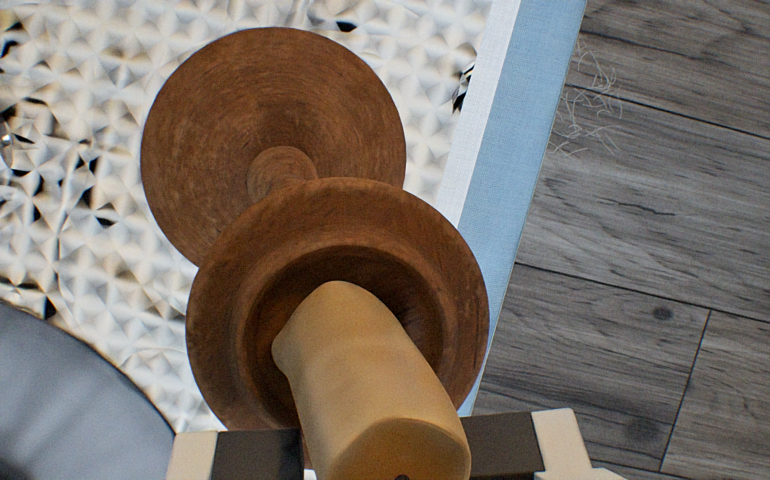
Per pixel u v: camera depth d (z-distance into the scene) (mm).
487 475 153
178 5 313
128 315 326
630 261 1263
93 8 311
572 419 163
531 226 1244
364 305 175
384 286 187
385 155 320
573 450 157
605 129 1235
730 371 1299
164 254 324
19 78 312
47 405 325
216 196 311
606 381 1284
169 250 324
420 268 184
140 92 316
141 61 314
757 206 1269
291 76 310
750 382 1305
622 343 1279
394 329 167
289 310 186
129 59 314
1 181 316
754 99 1247
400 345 160
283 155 293
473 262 193
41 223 319
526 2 324
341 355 157
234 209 311
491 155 331
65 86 313
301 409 158
